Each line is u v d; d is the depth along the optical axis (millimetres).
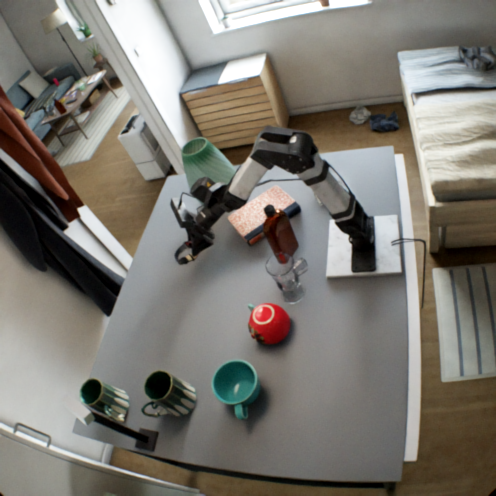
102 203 3327
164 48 2622
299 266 1184
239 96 2722
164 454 939
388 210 1200
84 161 3993
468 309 1701
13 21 4651
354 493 1375
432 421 1455
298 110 3131
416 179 2319
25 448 773
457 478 1236
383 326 974
